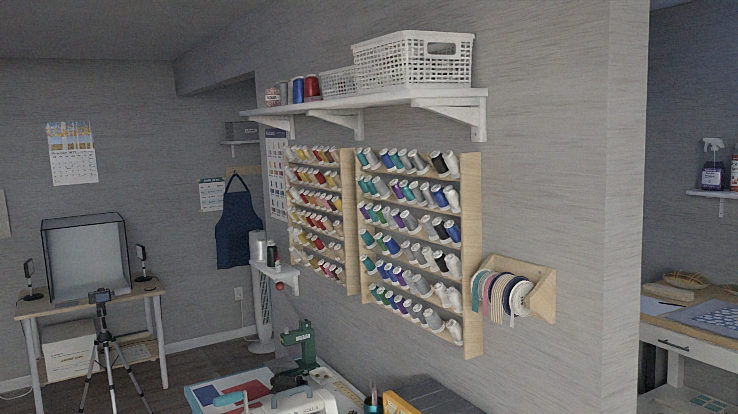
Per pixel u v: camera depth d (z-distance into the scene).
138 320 4.451
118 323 4.378
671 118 3.070
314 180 2.064
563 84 1.087
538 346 1.228
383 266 1.673
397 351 1.779
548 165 1.144
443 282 1.515
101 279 4.160
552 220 1.151
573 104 1.072
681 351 2.458
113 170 4.238
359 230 1.791
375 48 1.284
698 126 2.947
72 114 4.059
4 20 2.623
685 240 3.079
